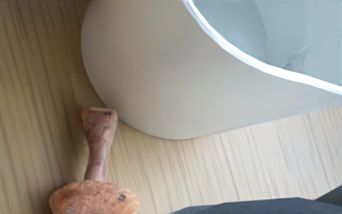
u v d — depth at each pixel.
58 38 0.442
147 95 0.404
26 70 0.432
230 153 0.459
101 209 0.400
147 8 0.359
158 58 0.372
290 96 0.359
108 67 0.416
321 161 0.477
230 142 0.461
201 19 0.332
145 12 0.362
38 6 0.442
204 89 0.371
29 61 0.434
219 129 0.427
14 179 0.417
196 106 0.391
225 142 0.460
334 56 0.399
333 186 0.476
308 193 0.470
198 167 0.451
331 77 0.395
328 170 0.477
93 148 0.417
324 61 0.405
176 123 0.420
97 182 0.394
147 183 0.440
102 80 0.429
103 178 0.415
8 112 0.424
